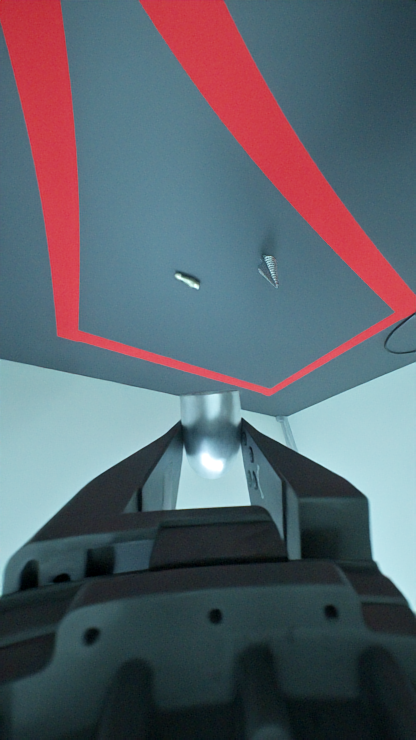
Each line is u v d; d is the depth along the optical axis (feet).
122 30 0.596
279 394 2.468
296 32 0.612
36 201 0.838
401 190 0.886
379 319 1.493
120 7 0.579
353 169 0.815
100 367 1.770
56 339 1.457
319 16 0.603
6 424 1.417
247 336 1.550
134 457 0.249
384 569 1.859
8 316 1.278
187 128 0.702
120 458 1.656
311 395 2.550
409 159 0.818
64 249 0.973
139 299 1.216
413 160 0.822
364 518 0.174
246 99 0.670
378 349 1.805
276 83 0.657
